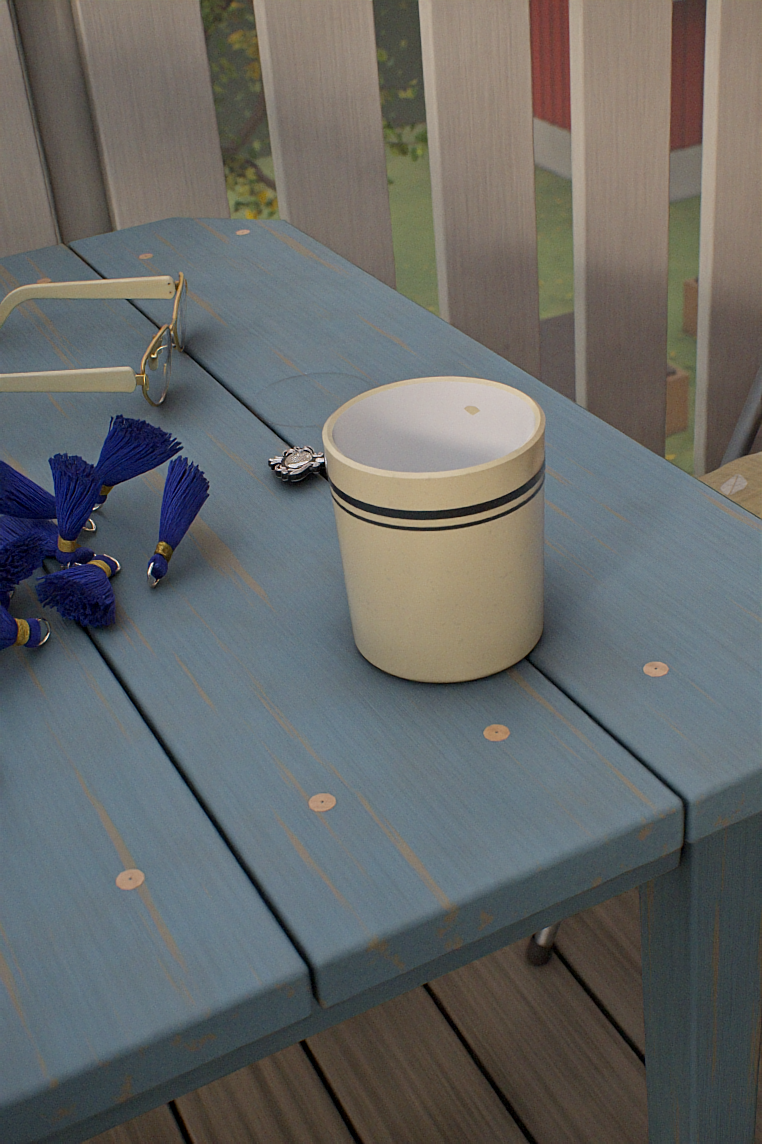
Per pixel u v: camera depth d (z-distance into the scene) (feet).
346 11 3.984
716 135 4.667
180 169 3.979
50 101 3.827
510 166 4.401
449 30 4.133
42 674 1.993
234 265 3.239
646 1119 4.143
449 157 4.303
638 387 4.974
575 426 2.473
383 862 1.637
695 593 2.030
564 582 2.079
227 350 2.854
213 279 3.178
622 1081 4.255
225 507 2.337
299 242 3.329
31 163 3.806
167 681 1.956
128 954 1.553
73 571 2.089
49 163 3.894
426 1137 4.150
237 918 1.584
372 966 1.559
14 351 2.933
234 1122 4.243
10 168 3.789
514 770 1.750
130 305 3.092
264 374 2.748
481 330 4.609
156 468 2.467
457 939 1.602
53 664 2.011
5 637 1.985
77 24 3.736
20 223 3.861
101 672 1.986
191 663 1.987
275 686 1.928
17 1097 1.414
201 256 3.303
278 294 3.076
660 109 4.536
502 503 1.773
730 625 1.961
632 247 4.715
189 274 3.215
